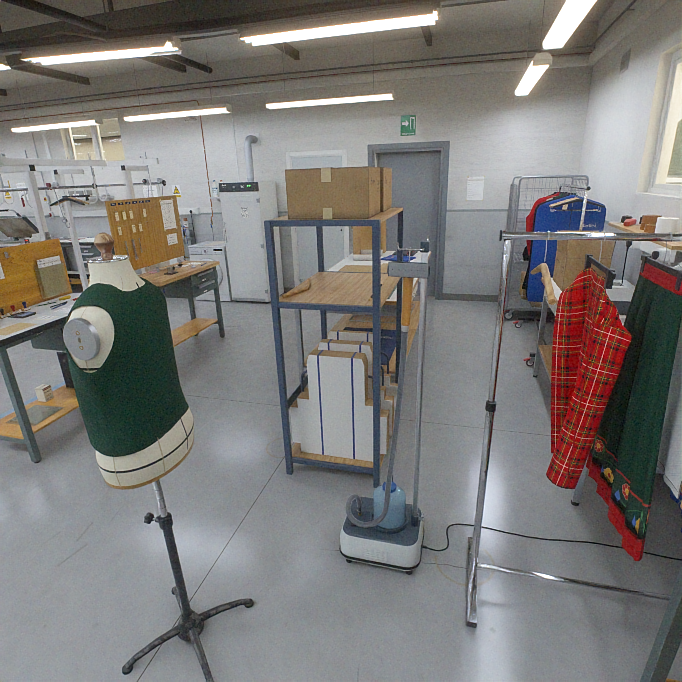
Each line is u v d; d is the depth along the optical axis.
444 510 2.420
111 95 6.702
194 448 3.059
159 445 1.315
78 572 2.093
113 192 7.292
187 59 5.602
